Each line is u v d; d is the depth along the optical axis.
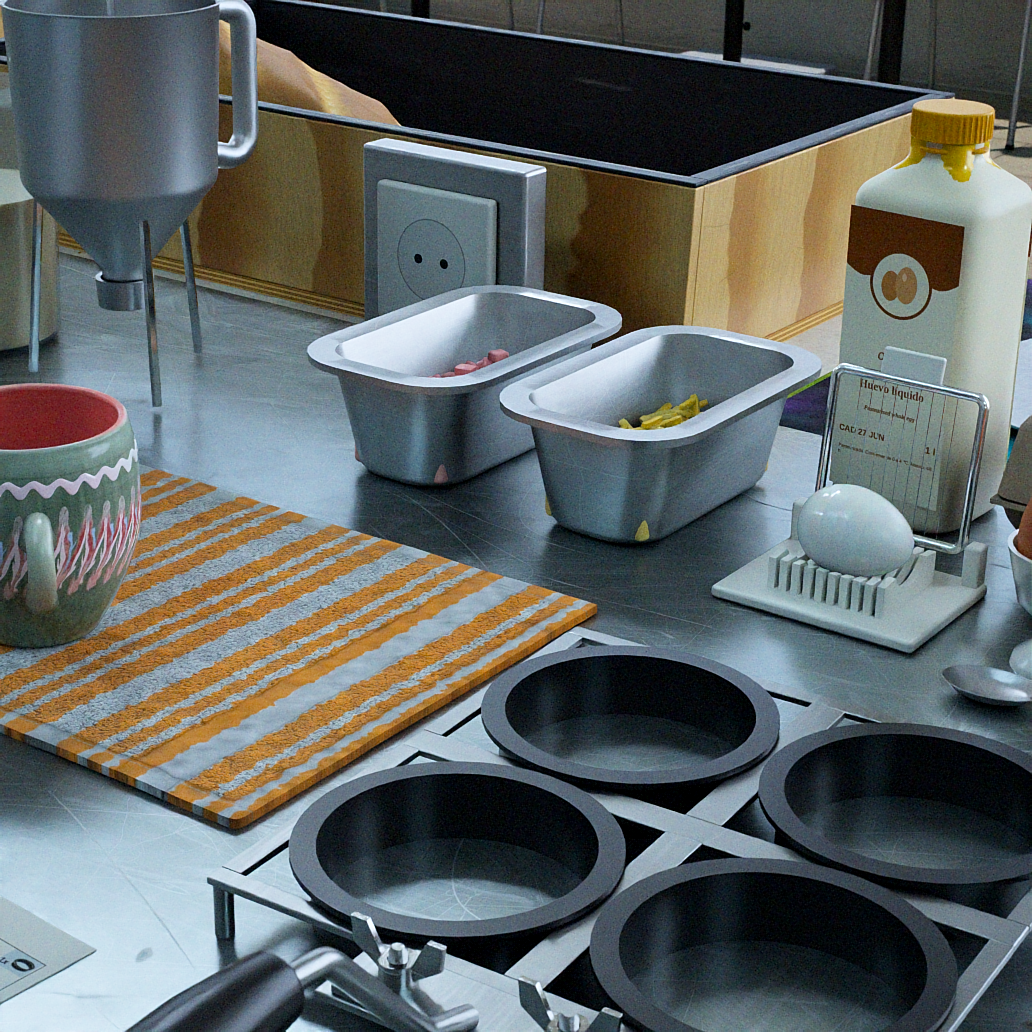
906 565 0.973
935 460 0.979
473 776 0.767
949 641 0.938
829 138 1.358
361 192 1.386
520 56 1.684
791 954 0.712
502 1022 0.630
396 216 1.272
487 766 0.772
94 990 0.686
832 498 0.958
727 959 0.709
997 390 1.043
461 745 0.793
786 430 1.184
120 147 1.135
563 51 1.661
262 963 0.528
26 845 0.766
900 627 0.936
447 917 0.729
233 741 0.832
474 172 1.240
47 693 0.865
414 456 1.079
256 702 0.863
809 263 1.393
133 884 0.744
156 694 0.866
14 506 0.854
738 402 1.028
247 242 1.466
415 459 1.080
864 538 0.947
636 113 1.633
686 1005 0.684
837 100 1.536
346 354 1.106
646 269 1.277
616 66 1.636
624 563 1.010
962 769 0.799
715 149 1.600
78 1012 0.675
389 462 1.091
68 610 0.887
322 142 1.389
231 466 1.117
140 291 1.209
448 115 1.734
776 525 1.057
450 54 1.722
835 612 0.949
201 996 0.511
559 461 1.021
